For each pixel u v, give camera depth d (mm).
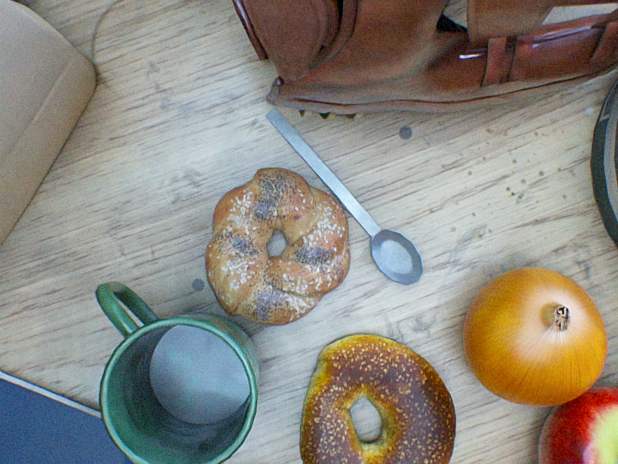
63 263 484
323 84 405
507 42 401
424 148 487
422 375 458
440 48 386
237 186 486
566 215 485
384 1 341
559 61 423
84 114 488
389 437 460
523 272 436
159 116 488
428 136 487
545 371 409
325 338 483
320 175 477
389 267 481
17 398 467
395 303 483
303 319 483
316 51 377
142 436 415
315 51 377
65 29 490
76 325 483
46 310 483
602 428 418
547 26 425
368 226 477
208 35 489
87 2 490
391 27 351
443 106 445
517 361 412
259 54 387
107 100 488
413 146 487
